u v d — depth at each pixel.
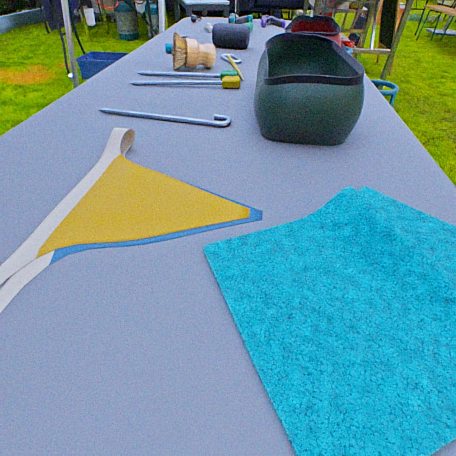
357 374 0.177
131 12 4.165
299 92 0.356
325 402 0.166
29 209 0.291
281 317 0.204
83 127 0.432
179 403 0.167
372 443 0.152
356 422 0.159
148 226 0.275
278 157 0.377
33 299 0.215
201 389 0.173
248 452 0.151
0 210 0.289
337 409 0.163
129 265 0.241
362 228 0.250
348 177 0.346
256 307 0.210
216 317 0.208
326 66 0.573
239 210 0.295
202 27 1.081
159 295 0.220
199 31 1.021
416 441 0.153
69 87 2.738
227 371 0.181
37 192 0.312
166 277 0.232
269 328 0.198
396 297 0.218
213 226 0.277
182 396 0.170
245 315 0.205
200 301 0.217
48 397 0.168
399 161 0.376
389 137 0.428
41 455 0.149
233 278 0.228
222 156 0.376
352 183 0.337
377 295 0.220
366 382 0.174
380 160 0.377
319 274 0.233
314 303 0.213
